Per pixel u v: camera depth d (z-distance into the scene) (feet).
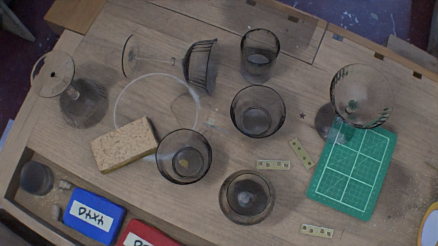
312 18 2.550
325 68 2.453
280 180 2.272
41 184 2.283
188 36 2.521
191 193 2.258
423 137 2.326
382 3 5.602
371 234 2.176
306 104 2.391
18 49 5.476
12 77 5.350
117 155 2.229
